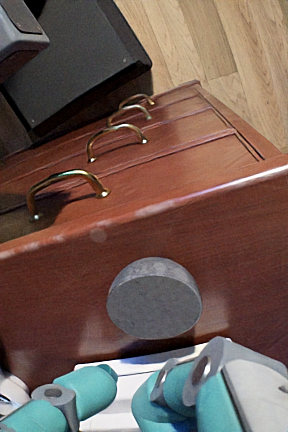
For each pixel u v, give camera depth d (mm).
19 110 916
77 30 794
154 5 958
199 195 236
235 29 983
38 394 93
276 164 228
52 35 801
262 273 269
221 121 473
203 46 1024
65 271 278
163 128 569
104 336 321
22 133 1214
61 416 85
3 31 187
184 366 75
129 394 282
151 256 264
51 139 1097
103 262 270
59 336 326
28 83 873
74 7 759
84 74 859
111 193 367
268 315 296
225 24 977
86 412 96
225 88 1095
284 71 1042
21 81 870
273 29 967
